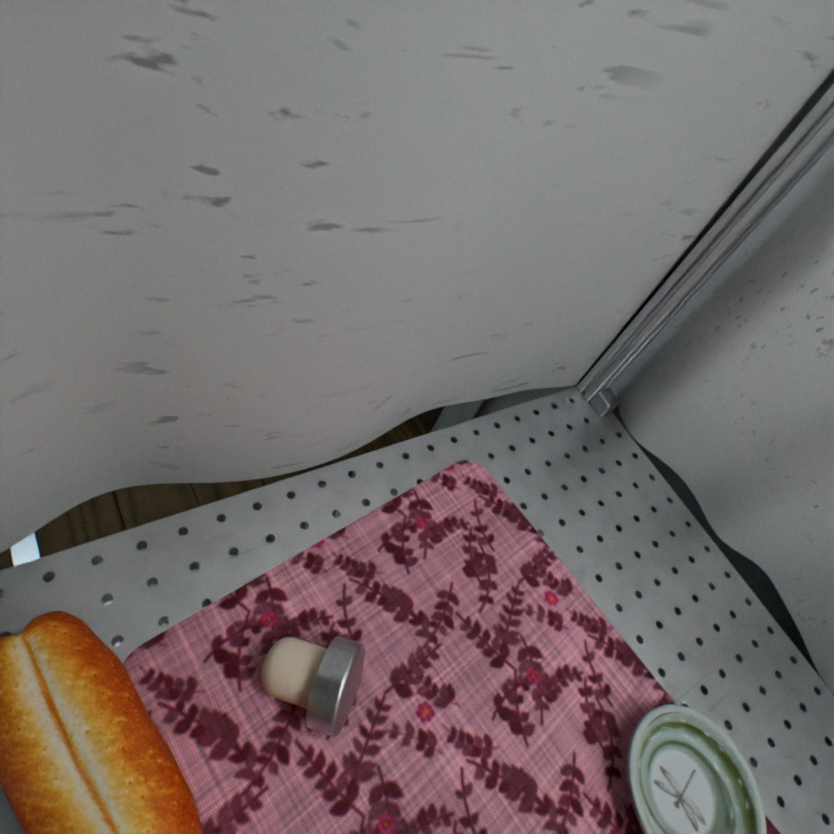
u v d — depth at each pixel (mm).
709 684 402
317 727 282
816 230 373
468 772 319
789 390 419
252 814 278
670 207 378
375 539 386
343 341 299
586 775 337
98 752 235
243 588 340
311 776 295
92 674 253
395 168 221
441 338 371
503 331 418
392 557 382
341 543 377
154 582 337
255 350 280
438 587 380
